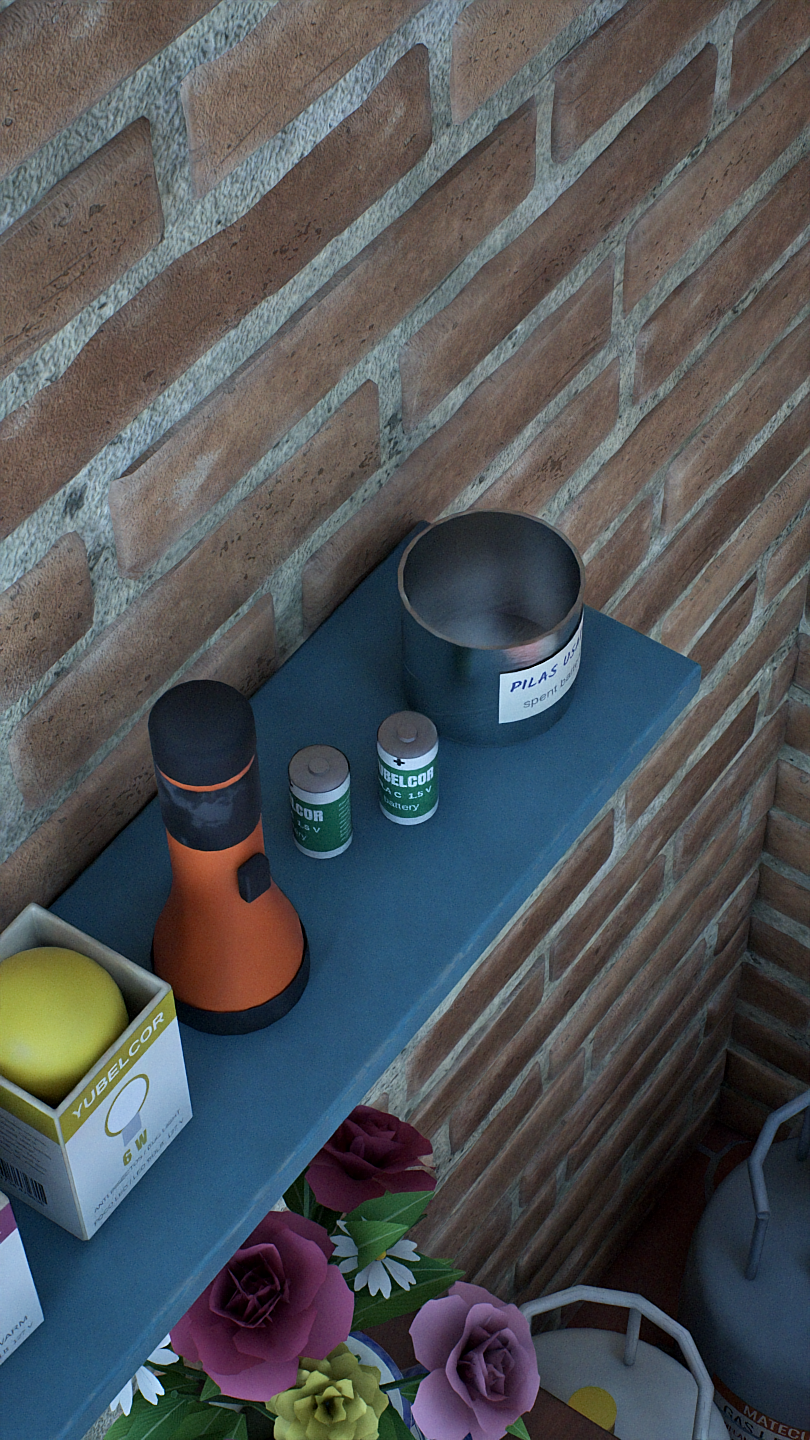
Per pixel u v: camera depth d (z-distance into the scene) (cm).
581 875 172.8
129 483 97.9
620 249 128.7
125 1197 99.6
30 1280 93.5
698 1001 219.8
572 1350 203.2
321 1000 105.1
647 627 159.0
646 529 151.1
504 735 112.3
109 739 107.2
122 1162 97.7
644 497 149.0
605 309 129.3
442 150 107.6
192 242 94.4
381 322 109.3
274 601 114.5
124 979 95.6
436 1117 170.9
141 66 86.2
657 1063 218.1
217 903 98.9
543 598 115.5
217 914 99.4
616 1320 238.3
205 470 102.5
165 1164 100.5
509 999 172.5
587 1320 238.3
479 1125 182.1
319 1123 101.7
